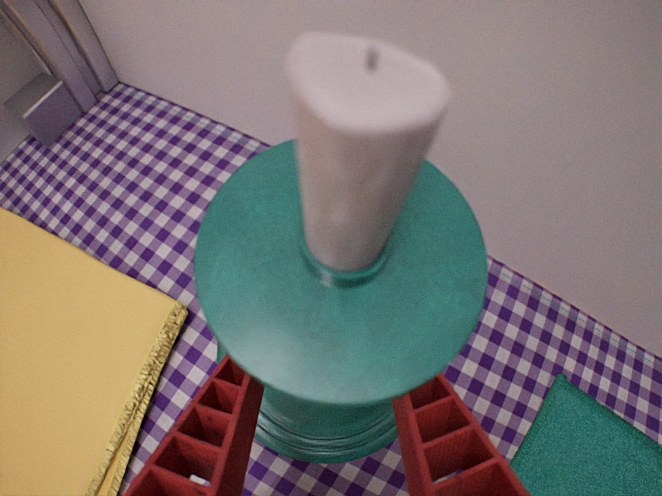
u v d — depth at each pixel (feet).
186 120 0.752
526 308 0.576
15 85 0.661
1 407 0.451
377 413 0.482
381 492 0.457
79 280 0.551
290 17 0.421
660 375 0.513
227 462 0.200
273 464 0.475
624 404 0.494
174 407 0.506
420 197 0.203
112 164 0.702
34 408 0.454
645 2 0.212
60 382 0.475
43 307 0.528
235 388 0.267
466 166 0.481
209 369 0.533
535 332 0.558
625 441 0.465
